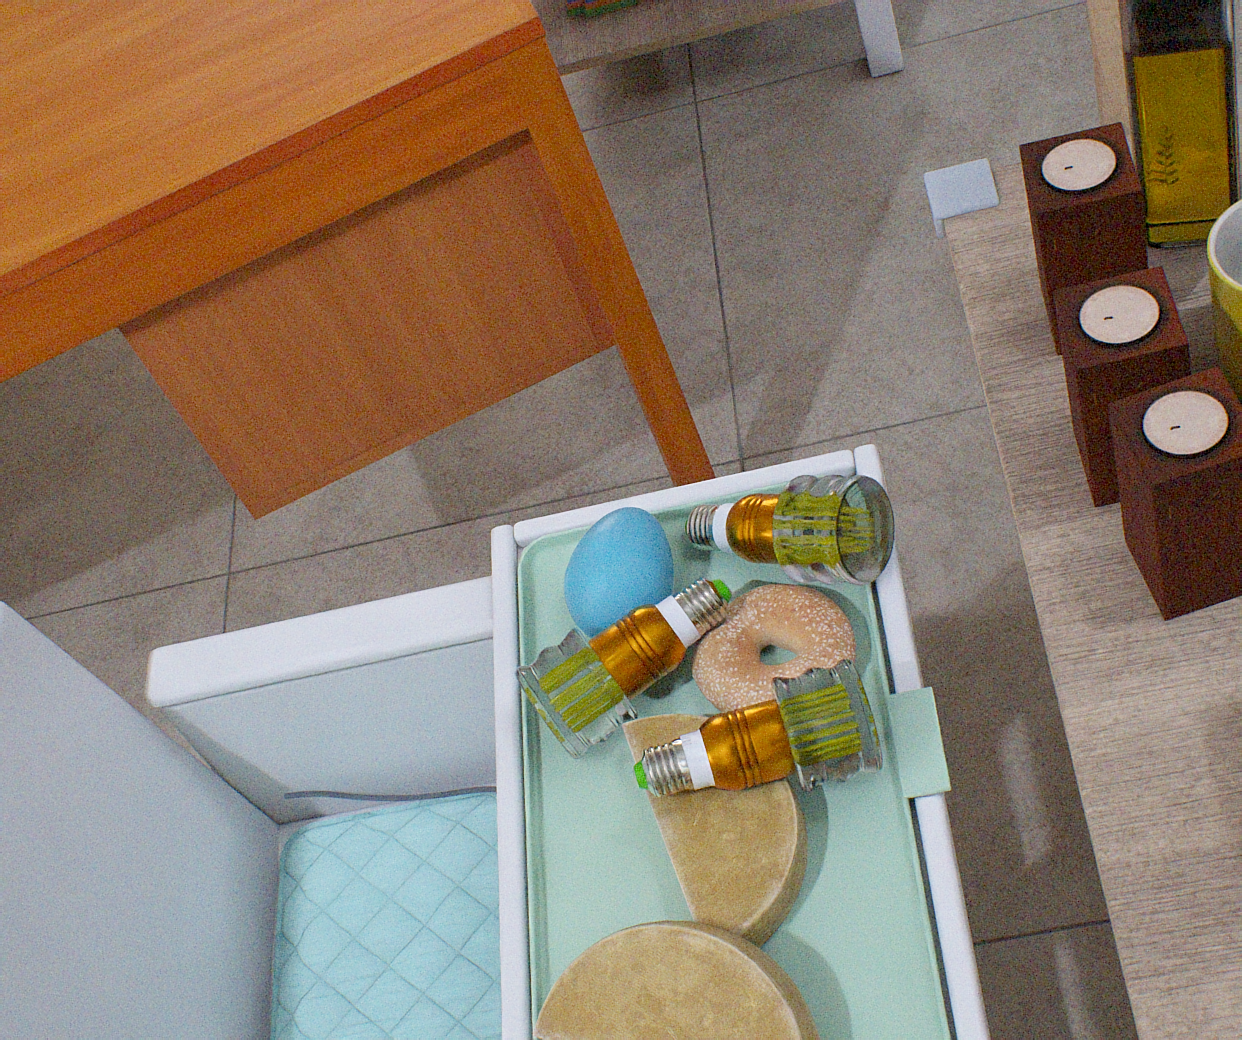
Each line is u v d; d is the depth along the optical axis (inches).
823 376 83.77
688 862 36.94
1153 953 34.64
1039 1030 64.05
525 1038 36.61
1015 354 43.77
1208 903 34.91
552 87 58.96
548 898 38.62
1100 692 38.06
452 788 49.81
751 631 40.12
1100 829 36.34
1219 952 34.32
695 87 97.67
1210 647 37.98
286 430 65.90
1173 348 36.90
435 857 47.81
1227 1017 33.60
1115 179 39.89
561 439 85.79
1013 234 45.98
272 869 49.45
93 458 93.47
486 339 66.25
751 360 85.49
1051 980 64.96
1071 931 65.79
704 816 37.43
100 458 93.33
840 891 36.97
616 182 95.01
